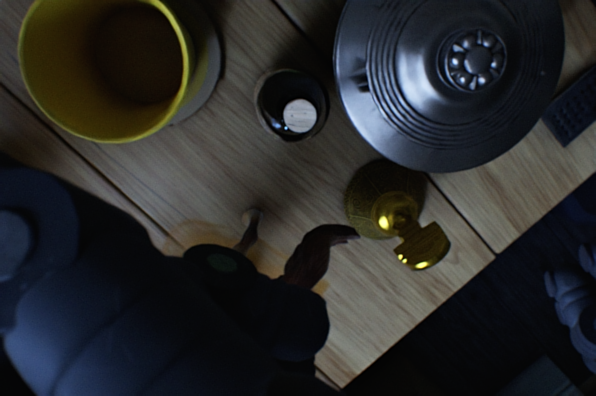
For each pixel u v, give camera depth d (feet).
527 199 1.254
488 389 4.374
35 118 1.082
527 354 4.318
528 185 1.244
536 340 4.291
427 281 1.284
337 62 0.908
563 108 1.162
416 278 1.278
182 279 0.183
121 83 1.031
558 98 1.154
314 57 1.109
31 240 0.167
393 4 0.871
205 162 1.144
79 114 0.816
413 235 0.978
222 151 1.142
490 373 4.329
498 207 1.251
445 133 0.937
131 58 1.020
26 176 0.175
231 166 1.153
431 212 1.235
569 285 0.572
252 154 1.151
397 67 0.892
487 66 0.827
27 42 0.733
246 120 1.129
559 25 0.930
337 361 1.317
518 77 0.920
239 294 0.303
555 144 1.223
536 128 1.207
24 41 0.728
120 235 0.177
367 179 1.156
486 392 4.377
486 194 1.238
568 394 3.934
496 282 4.101
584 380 4.456
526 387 4.213
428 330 4.151
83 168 1.119
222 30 1.074
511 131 0.965
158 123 0.779
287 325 0.307
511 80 0.916
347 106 0.930
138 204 1.154
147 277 0.164
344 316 1.285
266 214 1.192
